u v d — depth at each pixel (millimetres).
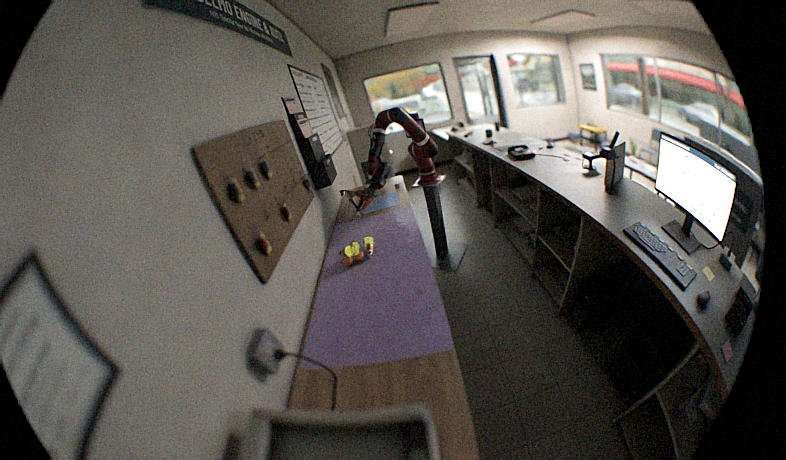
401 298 912
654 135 1879
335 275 1165
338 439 356
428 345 697
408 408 348
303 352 802
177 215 447
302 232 1148
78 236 186
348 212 1786
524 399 1019
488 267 2094
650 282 831
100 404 122
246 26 832
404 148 4738
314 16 1696
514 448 788
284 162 1073
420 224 3124
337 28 2230
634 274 1007
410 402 550
